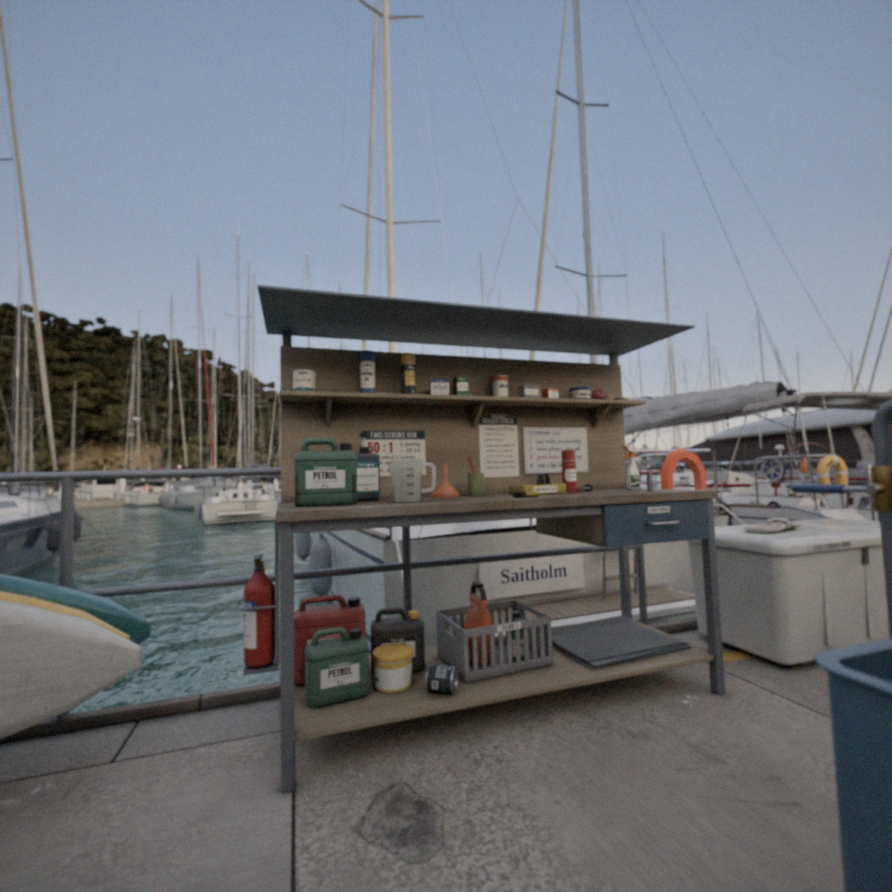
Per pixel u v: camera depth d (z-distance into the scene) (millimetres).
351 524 1545
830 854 1138
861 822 558
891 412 816
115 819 1327
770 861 1122
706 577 2005
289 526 1475
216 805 1373
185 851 1204
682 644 2060
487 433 2311
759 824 1240
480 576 3519
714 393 8743
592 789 1395
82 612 1559
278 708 1948
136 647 1424
